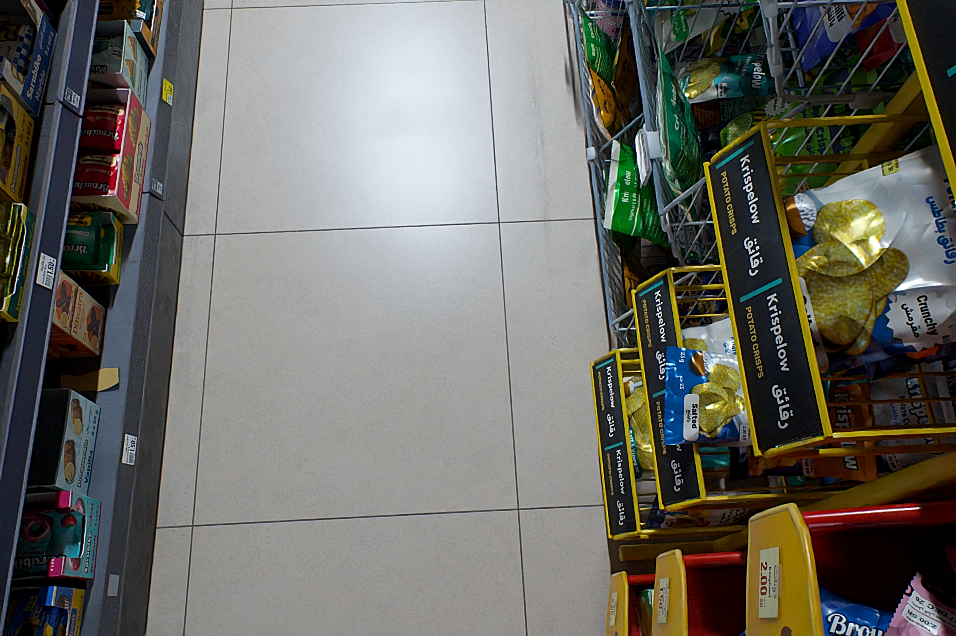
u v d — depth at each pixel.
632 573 1.457
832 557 0.659
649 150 1.059
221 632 1.420
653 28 1.353
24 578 1.171
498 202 1.735
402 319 1.635
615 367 1.382
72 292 1.313
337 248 1.693
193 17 1.835
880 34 0.736
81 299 1.346
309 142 1.787
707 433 0.972
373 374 1.592
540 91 1.838
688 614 0.984
